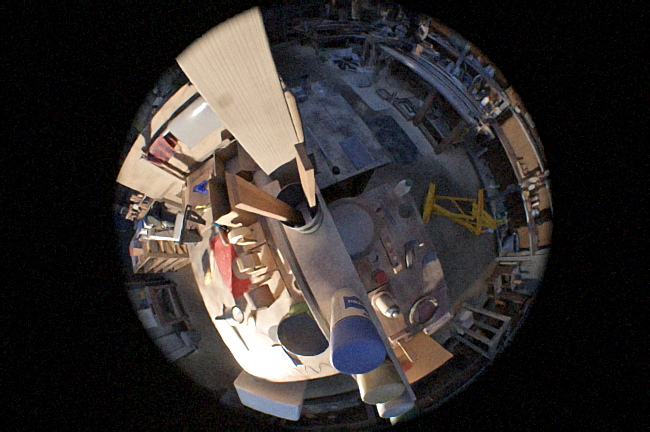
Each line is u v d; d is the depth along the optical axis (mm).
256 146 194
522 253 1019
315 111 840
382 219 703
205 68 56
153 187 624
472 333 761
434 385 779
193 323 1245
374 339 118
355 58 2228
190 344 989
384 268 659
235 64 72
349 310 191
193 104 387
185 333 982
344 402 890
